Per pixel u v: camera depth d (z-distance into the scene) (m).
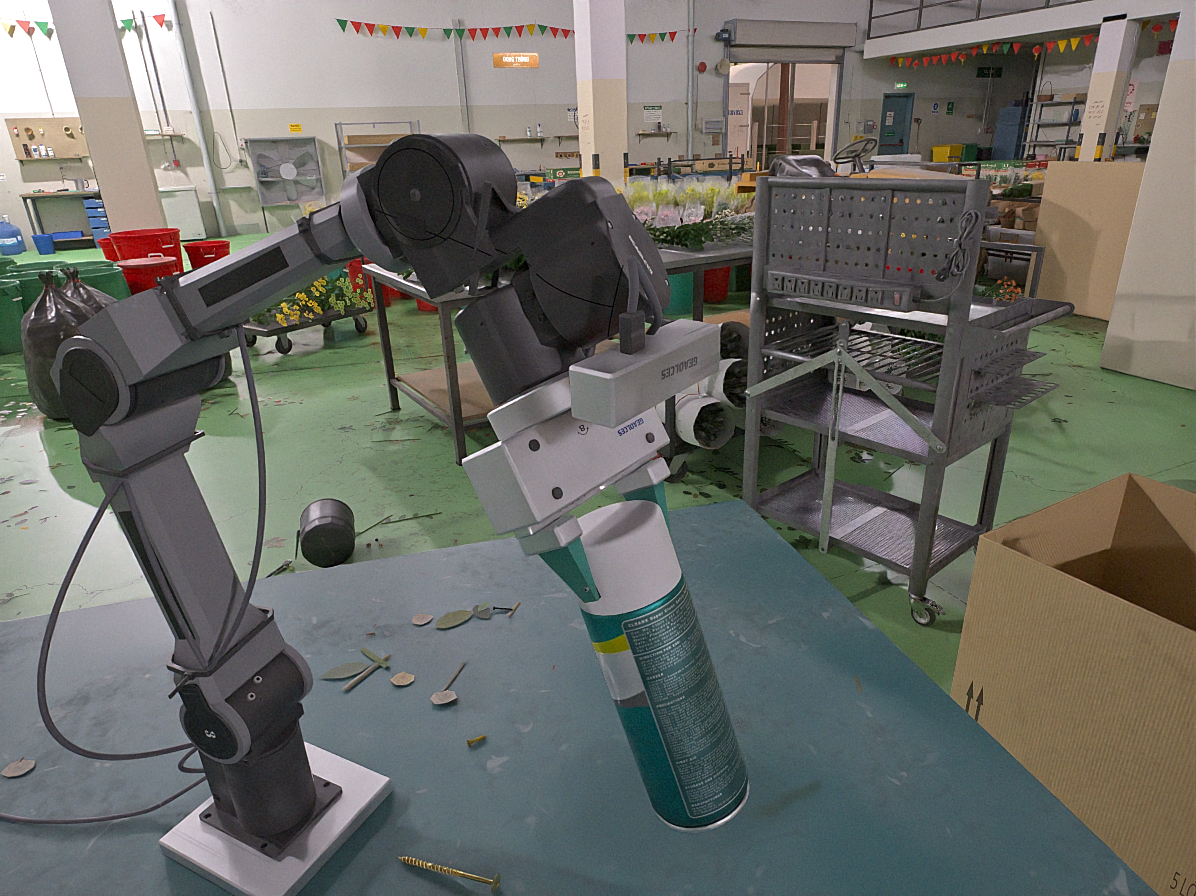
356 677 0.846
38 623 0.965
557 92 14.504
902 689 0.798
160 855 0.639
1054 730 1.472
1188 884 1.310
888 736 0.737
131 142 7.659
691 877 0.604
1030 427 3.539
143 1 11.433
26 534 2.874
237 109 12.404
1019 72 19.243
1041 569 1.420
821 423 2.317
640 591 0.389
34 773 0.730
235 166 12.664
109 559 2.674
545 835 0.645
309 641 0.910
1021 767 0.696
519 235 0.361
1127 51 11.637
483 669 0.851
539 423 0.373
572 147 14.990
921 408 2.396
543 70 14.256
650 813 0.662
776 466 3.224
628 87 15.061
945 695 0.787
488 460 0.364
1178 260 3.873
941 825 0.641
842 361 2.098
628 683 0.406
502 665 0.856
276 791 0.619
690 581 1.005
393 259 0.391
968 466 3.158
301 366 4.970
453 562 1.071
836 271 2.056
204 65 12.019
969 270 1.773
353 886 0.606
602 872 0.610
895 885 0.591
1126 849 1.396
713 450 3.411
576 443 0.385
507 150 14.473
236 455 3.550
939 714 0.762
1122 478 1.758
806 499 2.619
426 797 0.687
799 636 0.887
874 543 2.325
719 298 6.425
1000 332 1.758
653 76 15.203
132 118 7.596
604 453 0.396
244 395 4.420
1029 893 0.581
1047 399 3.889
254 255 0.417
